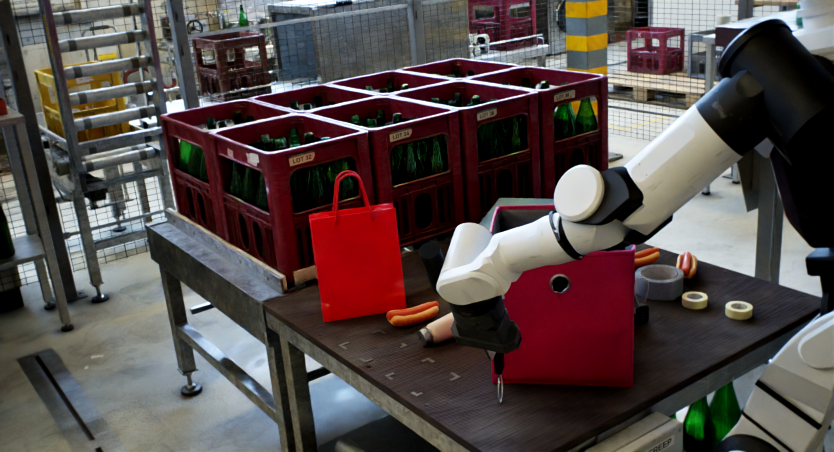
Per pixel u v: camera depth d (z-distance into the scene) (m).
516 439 1.503
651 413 1.612
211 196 2.530
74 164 3.652
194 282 2.586
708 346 1.761
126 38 3.629
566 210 1.154
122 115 3.716
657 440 1.527
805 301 1.918
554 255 1.207
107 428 2.898
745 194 2.843
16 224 5.237
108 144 3.716
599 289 1.575
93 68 3.587
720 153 1.061
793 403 1.351
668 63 7.359
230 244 2.476
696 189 1.097
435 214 2.478
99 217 5.233
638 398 1.596
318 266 1.995
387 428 2.361
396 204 2.469
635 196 1.101
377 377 1.752
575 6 5.201
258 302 2.185
